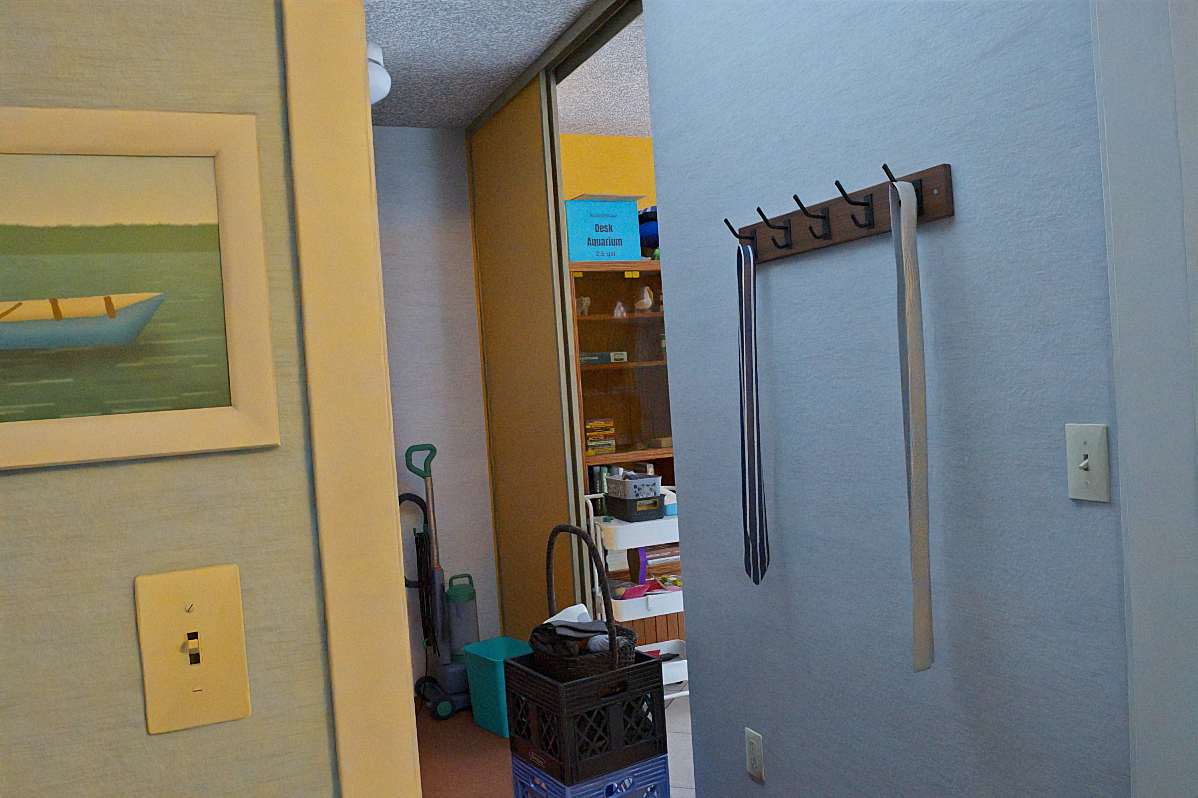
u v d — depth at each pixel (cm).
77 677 63.8
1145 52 115.8
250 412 66.9
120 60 65.1
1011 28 144.1
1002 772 156.6
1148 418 119.5
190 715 66.3
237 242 66.3
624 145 454.6
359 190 70.5
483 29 304.3
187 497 66.8
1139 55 116.6
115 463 64.9
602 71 355.1
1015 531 151.0
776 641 217.2
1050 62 138.1
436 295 416.9
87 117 62.2
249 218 66.6
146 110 63.9
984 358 154.5
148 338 64.8
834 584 195.7
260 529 68.8
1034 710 149.6
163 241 65.0
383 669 71.0
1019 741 152.9
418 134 413.9
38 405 62.1
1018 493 149.9
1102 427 134.3
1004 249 149.0
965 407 159.1
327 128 69.5
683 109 238.4
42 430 61.6
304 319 69.0
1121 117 119.7
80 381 63.1
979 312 154.7
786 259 203.0
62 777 63.4
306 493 70.2
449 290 419.3
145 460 65.7
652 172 460.6
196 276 65.9
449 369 419.1
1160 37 113.8
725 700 240.5
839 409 190.2
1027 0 140.9
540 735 256.7
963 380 159.1
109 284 63.7
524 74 348.5
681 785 304.8
